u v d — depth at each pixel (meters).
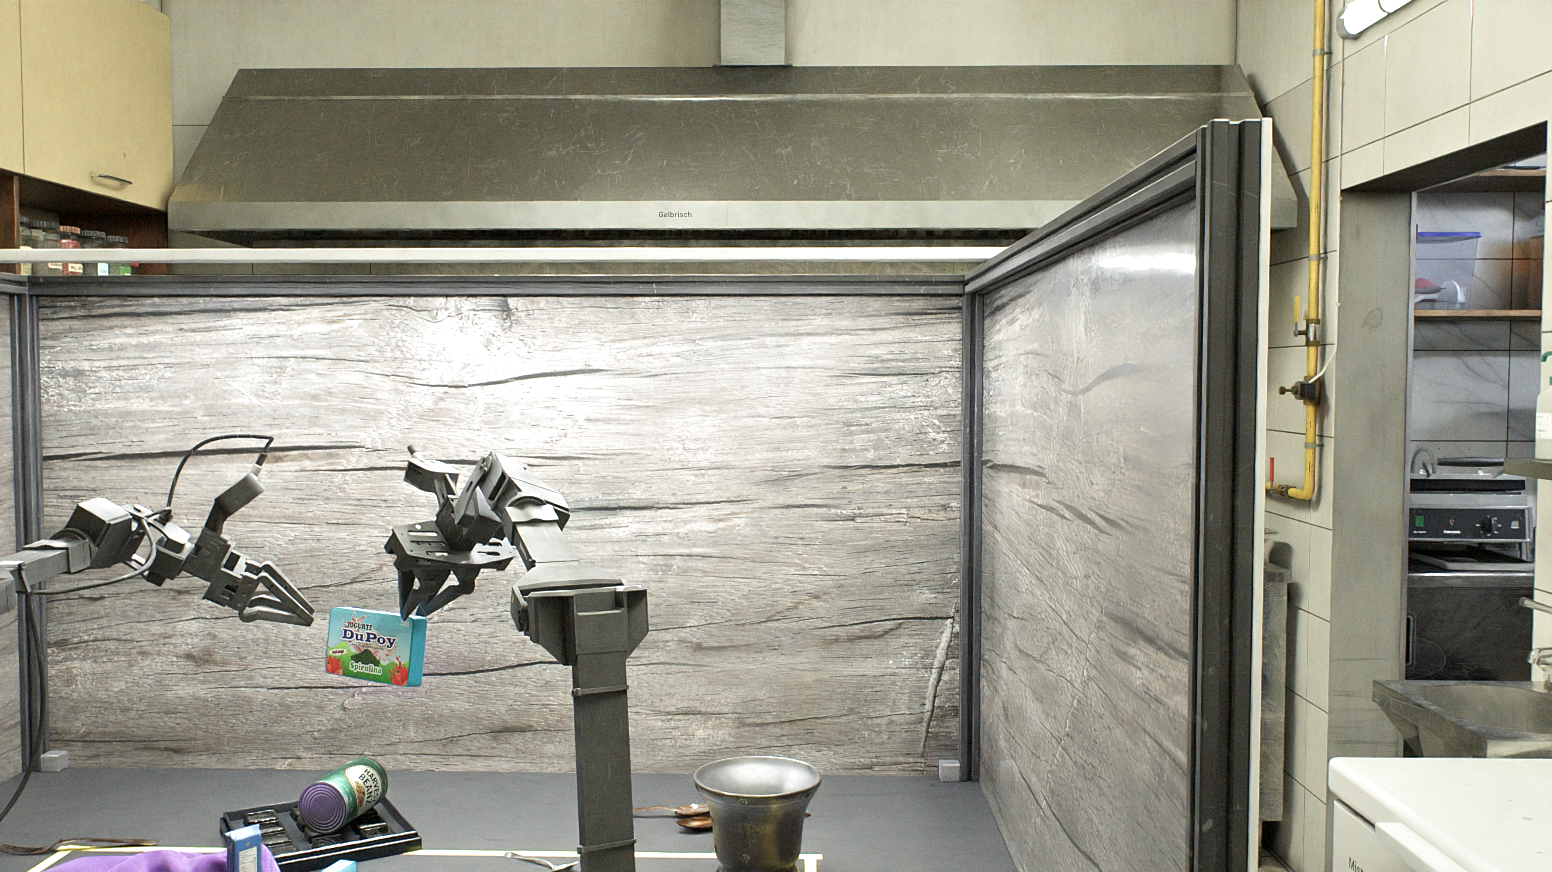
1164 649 0.970
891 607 2.008
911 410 1.993
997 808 1.802
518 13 4.253
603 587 1.137
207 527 1.399
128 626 2.046
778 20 4.024
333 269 4.306
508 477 1.293
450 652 2.033
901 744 2.018
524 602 1.082
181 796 1.917
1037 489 1.500
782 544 2.009
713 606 2.017
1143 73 3.973
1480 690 2.370
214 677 2.046
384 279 1.978
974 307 1.960
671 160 3.703
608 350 2.003
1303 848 3.643
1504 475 3.867
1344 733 3.472
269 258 1.733
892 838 1.746
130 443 2.032
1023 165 3.662
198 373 2.024
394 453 2.020
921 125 3.802
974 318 1.961
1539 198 4.209
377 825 1.735
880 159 3.691
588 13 4.248
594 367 2.005
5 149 2.896
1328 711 3.471
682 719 2.026
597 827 1.024
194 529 2.036
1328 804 3.482
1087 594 1.234
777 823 1.542
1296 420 3.696
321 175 3.679
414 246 4.159
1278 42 3.839
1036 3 4.215
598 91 3.950
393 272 4.303
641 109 3.880
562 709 2.031
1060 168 3.650
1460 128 2.790
